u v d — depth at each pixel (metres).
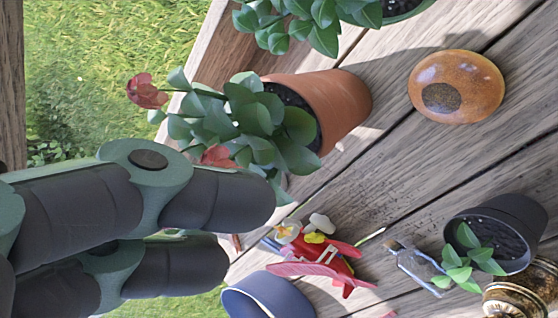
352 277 0.756
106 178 0.060
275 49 0.329
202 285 0.076
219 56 0.611
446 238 0.511
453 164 0.547
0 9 0.348
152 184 0.063
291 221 0.777
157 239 0.076
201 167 0.072
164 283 0.073
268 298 0.880
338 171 0.675
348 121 0.534
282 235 0.732
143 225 0.068
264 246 0.912
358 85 0.555
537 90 0.446
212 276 0.076
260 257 0.944
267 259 0.930
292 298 0.893
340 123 0.520
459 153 0.534
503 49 0.446
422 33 0.489
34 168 0.058
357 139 0.620
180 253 0.074
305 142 0.481
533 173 0.490
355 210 0.694
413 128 0.556
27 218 0.051
